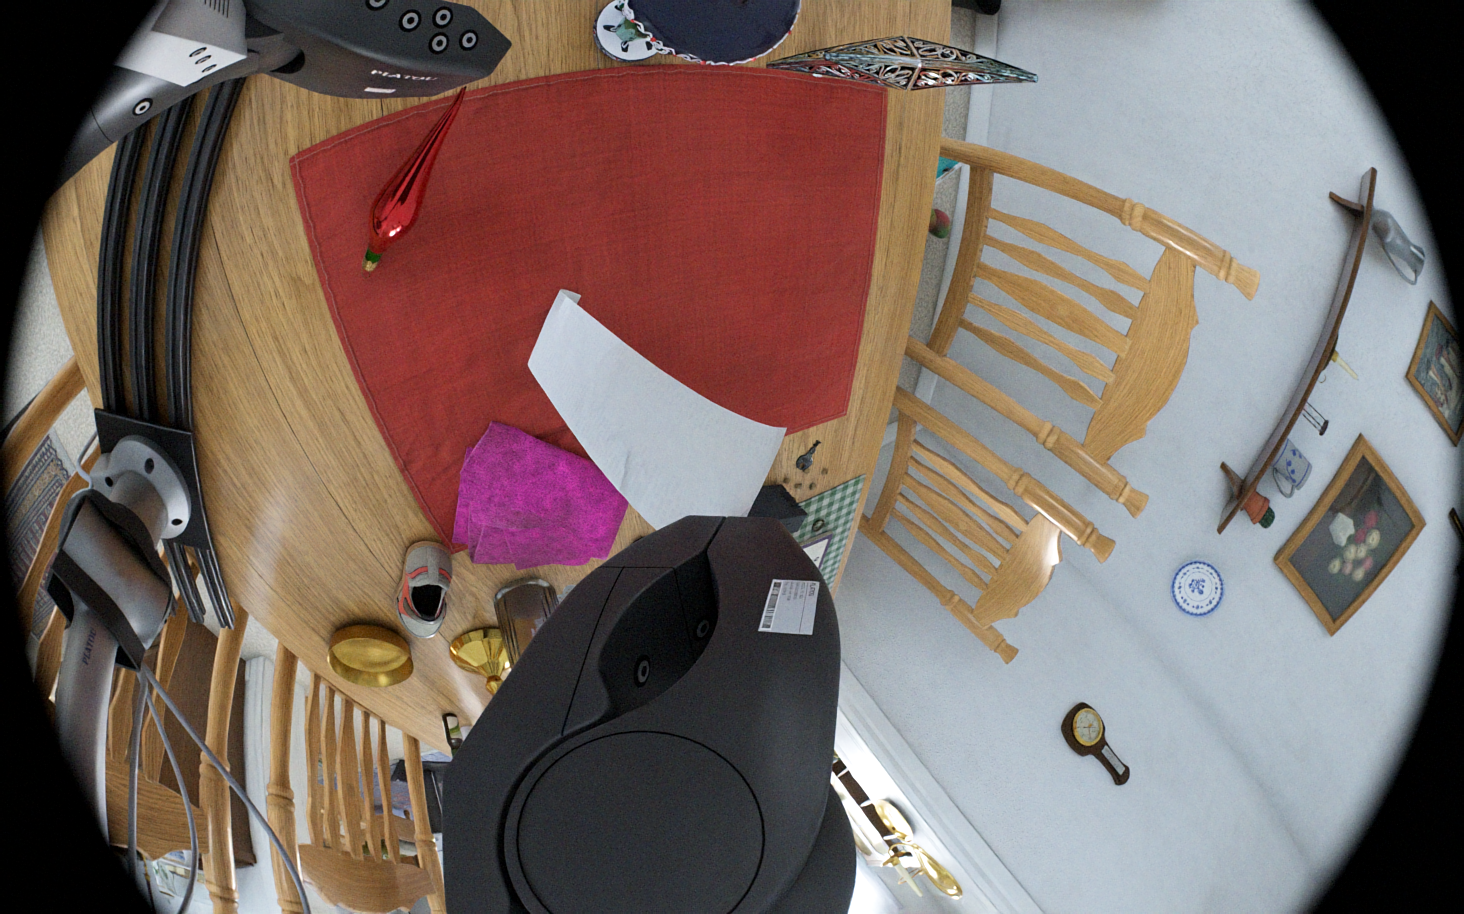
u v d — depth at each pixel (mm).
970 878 726
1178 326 441
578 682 75
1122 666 1122
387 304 253
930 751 1034
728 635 85
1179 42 408
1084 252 538
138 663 80
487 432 347
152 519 133
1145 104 642
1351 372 309
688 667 122
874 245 446
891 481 1086
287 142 140
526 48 196
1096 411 616
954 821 854
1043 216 1172
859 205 406
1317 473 491
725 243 369
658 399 218
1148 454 1092
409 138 194
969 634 1310
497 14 168
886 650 1291
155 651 493
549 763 59
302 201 171
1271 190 408
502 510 385
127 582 89
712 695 72
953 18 917
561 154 259
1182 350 447
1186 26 349
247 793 588
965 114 1206
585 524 423
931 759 1016
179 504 169
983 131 1198
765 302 427
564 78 223
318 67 63
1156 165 722
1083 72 757
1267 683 626
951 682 1191
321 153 161
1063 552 1522
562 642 85
